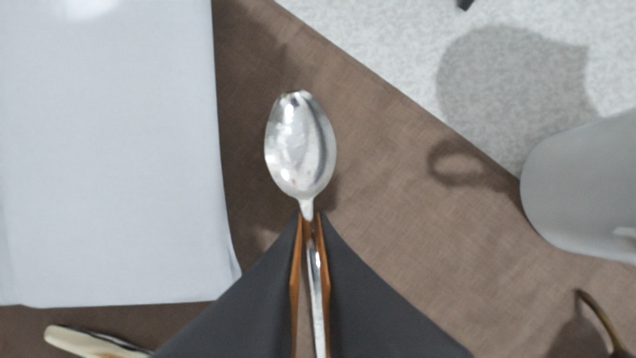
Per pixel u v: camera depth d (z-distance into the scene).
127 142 0.116
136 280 0.127
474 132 0.151
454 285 0.147
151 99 0.110
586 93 0.150
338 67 0.155
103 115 0.114
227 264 0.129
